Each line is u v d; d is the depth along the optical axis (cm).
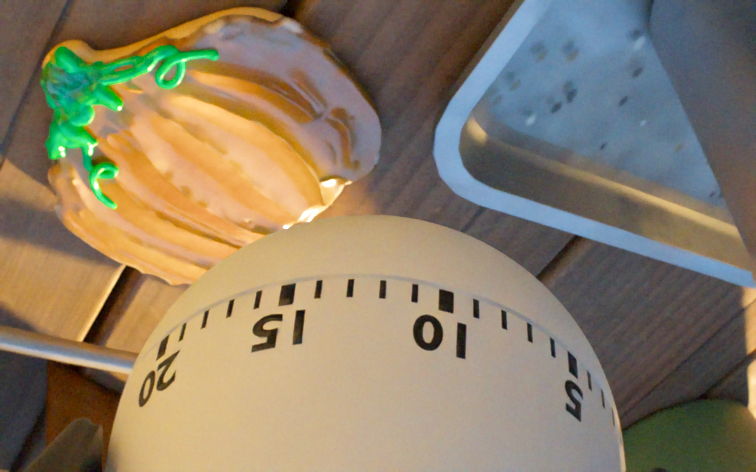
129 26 26.4
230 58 26.7
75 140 27.1
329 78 28.0
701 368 45.6
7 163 28.8
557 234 36.4
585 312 40.2
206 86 27.1
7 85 26.8
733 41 24.9
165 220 30.2
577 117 32.0
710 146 25.6
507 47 26.8
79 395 35.5
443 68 29.8
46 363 35.2
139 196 29.3
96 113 27.0
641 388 45.7
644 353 43.5
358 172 30.8
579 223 32.7
